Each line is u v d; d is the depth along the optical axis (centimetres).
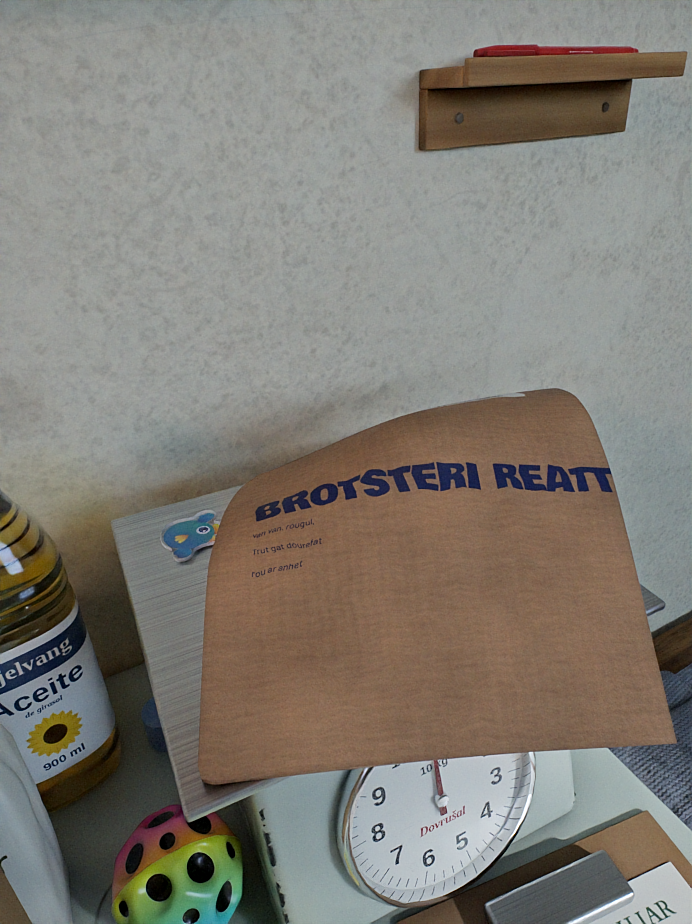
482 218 51.4
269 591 30.1
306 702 27.1
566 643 30.3
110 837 40.0
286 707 26.9
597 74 44.2
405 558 31.1
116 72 35.7
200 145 39.3
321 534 31.7
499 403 38.4
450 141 46.1
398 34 42.2
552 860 37.4
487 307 55.5
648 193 58.9
